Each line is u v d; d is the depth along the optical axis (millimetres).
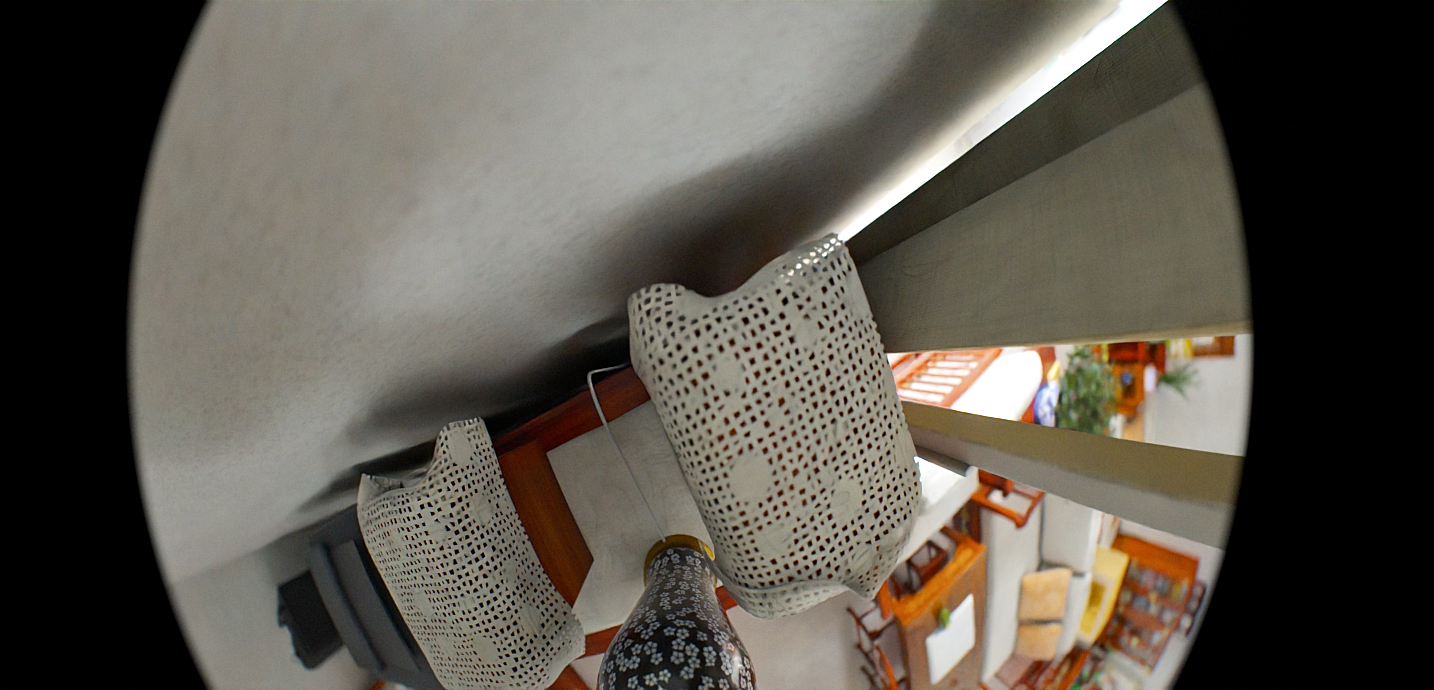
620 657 210
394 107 56
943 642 947
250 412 68
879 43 129
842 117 210
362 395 188
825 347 209
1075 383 651
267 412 86
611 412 445
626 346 914
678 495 442
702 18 91
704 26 95
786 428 210
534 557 297
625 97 115
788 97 163
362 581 282
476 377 366
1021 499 1116
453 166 94
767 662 1498
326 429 178
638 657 203
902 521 198
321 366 115
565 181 147
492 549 249
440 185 97
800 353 208
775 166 254
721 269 573
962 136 1617
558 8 65
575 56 85
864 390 214
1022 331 109
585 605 434
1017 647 1035
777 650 1502
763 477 209
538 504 365
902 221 396
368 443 303
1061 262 85
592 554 438
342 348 123
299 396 112
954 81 190
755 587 217
